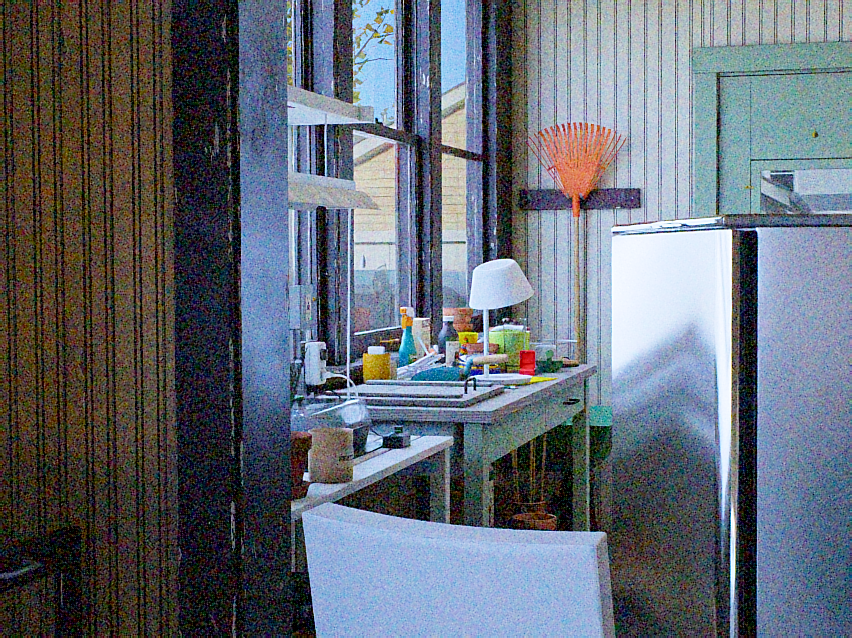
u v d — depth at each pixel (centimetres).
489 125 645.0
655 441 286.1
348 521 180.3
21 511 227.9
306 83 444.4
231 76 214.8
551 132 667.9
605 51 659.9
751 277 246.6
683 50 650.5
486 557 169.0
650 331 289.0
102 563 224.4
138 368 221.5
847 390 245.9
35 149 224.8
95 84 221.5
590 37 661.5
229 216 215.0
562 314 669.9
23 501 227.7
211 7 214.3
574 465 523.3
